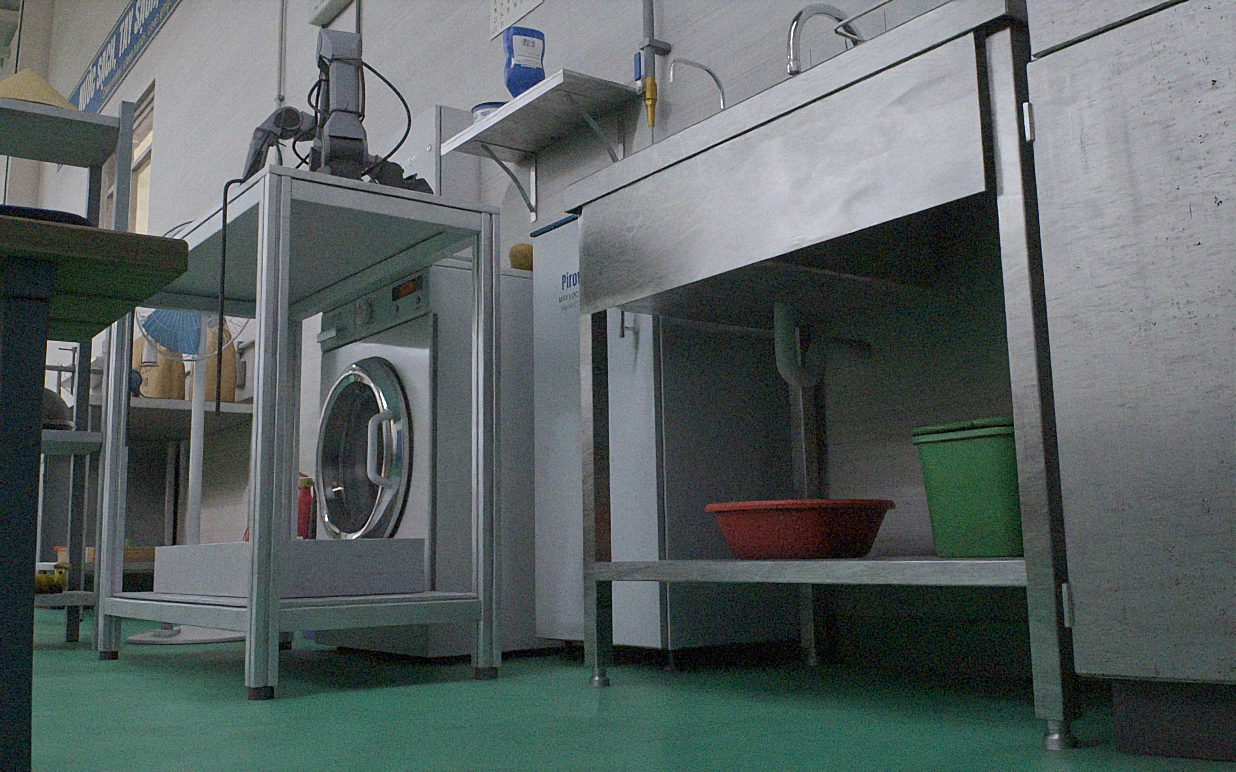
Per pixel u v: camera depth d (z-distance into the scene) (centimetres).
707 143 174.4
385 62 421.0
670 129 279.1
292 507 289.5
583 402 199.8
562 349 243.6
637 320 222.8
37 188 1026.3
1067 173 123.5
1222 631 106.0
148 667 241.2
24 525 74.8
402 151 366.6
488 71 356.6
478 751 130.3
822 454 229.9
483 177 353.9
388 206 207.7
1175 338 112.3
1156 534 112.3
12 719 72.6
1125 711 119.2
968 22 136.8
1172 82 114.5
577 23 317.1
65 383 746.3
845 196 151.3
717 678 199.6
